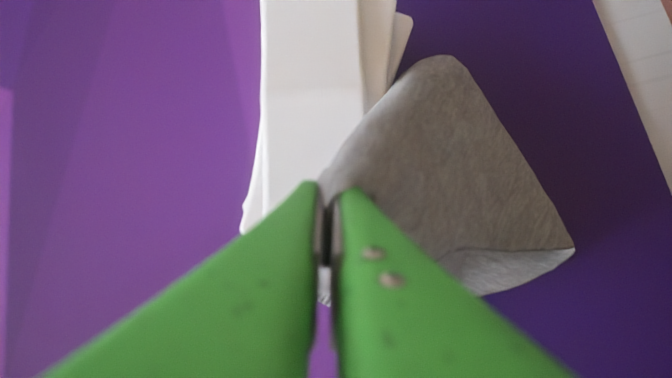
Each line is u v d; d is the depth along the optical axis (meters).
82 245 0.221
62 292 0.217
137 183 0.225
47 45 0.244
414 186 0.128
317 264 0.075
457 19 0.230
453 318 0.058
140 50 0.239
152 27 0.241
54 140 0.233
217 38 0.237
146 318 0.055
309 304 0.064
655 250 0.202
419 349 0.052
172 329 0.053
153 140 0.229
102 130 0.232
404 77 0.184
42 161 0.231
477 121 0.190
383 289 0.063
